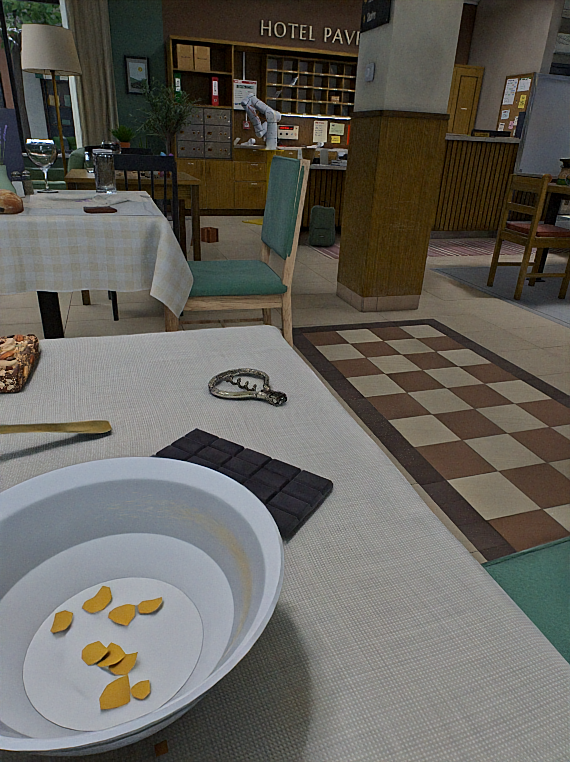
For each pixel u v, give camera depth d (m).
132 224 1.514
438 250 5.367
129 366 0.546
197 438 0.405
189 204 6.822
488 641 0.257
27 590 0.239
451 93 7.270
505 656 0.250
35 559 0.247
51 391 0.486
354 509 0.348
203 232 5.232
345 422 0.453
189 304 1.922
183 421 0.446
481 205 6.001
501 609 0.276
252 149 6.776
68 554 0.257
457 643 0.256
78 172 3.235
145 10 6.179
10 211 1.461
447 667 0.245
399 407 2.118
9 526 0.241
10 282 1.462
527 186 3.539
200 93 6.707
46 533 0.253
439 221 5.922
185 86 6.623
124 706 0.205
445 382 2.362
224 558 0.250
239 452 0.393
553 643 0.572
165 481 0.271
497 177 5.913
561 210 8.891
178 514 0.269
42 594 0.243
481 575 0.298
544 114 5.650
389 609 0.274
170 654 0.226
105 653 0.222
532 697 0.232
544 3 6.218
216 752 0.207
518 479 1.688
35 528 0.249
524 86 6.610
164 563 0.265
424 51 2.746
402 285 3.291
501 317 3.319
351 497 0.360
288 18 6.668
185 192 3.125
